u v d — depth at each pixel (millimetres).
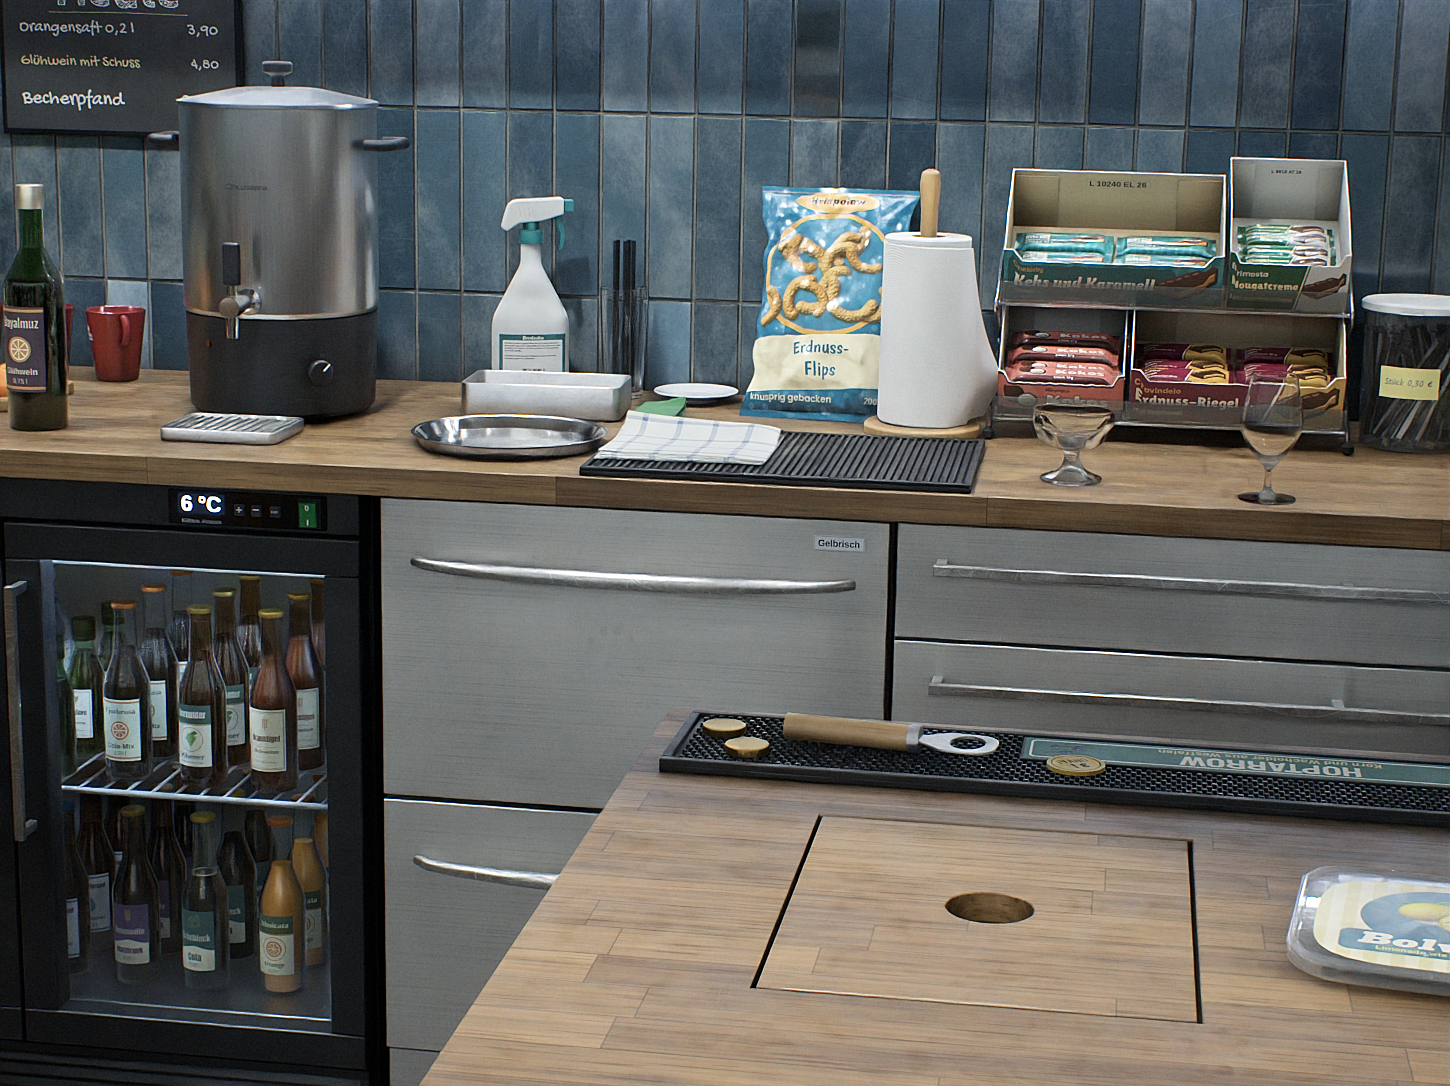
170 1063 3179
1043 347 3236
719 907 1481
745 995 1352
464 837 3031
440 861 3025
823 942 1430
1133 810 1673
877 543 2873
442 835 3035
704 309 3489
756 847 1586
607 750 2979
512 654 2972
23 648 3072
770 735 1807
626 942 1424
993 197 3394
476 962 3064
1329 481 2949
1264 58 3299
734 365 3499
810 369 3291
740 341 3493
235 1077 3163
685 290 3487
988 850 1590
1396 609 2795
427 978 3078
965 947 1427
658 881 1522
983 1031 1310
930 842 1603
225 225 3135
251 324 3155
